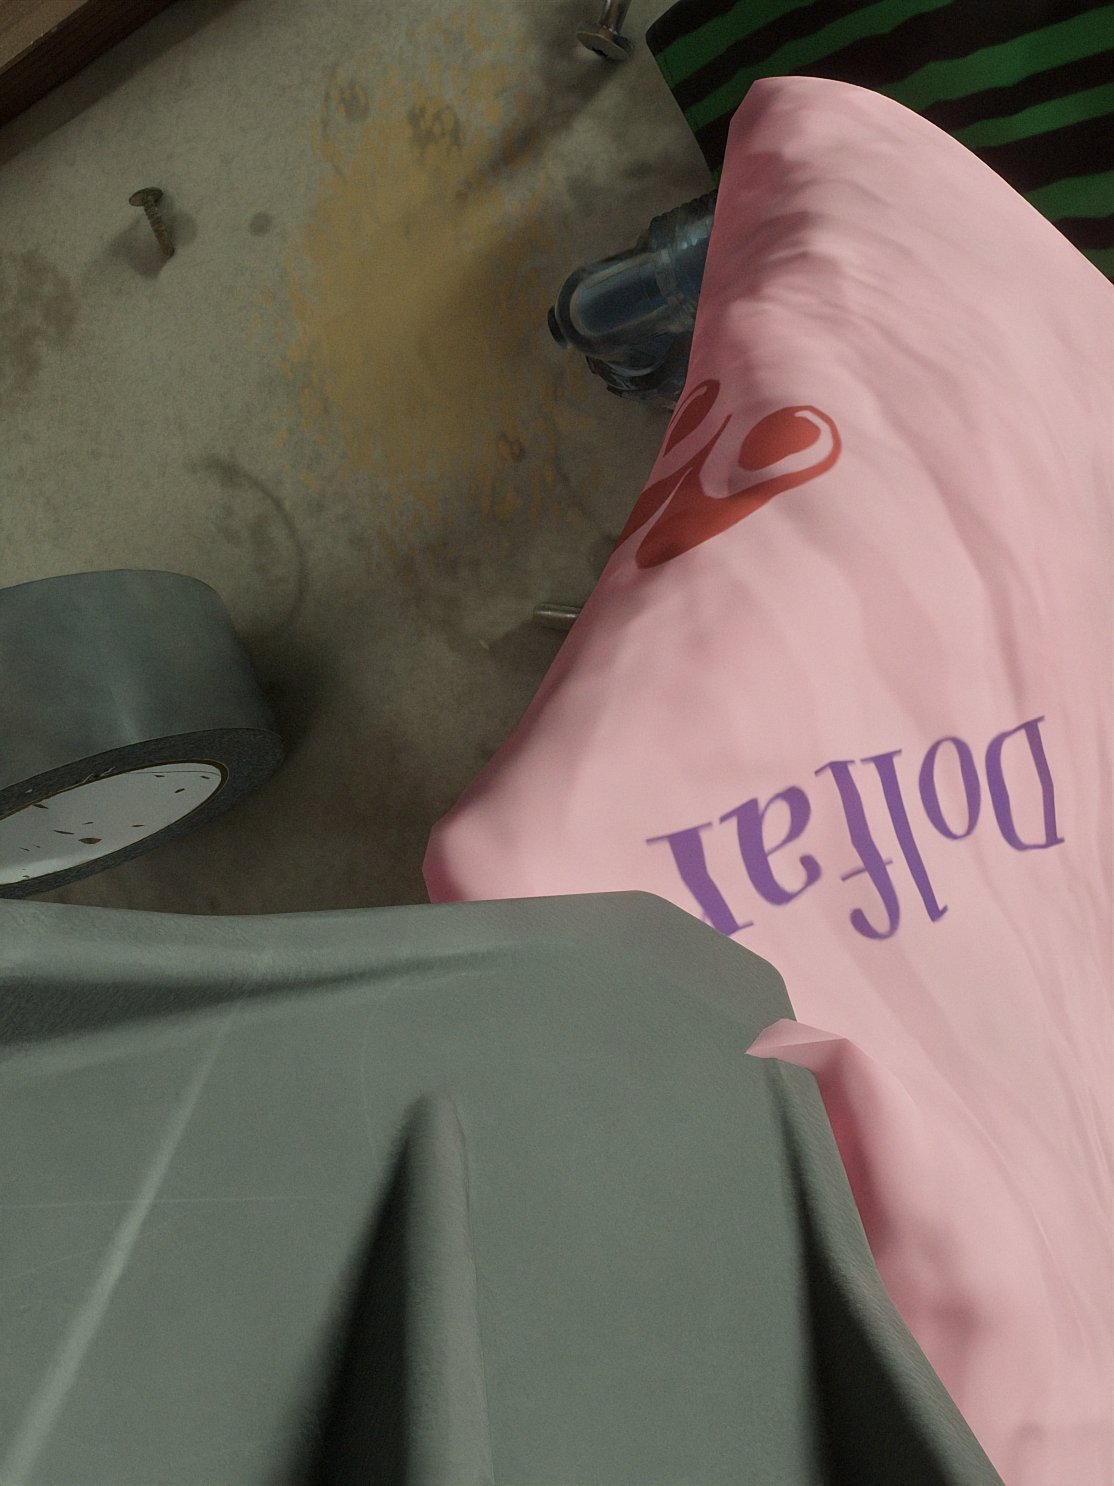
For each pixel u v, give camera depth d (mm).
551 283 318
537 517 326
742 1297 55
